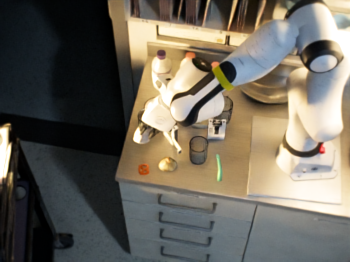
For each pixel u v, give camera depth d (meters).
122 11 2.242
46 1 3.794
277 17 1.793
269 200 2.094
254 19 1.865
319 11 1.588
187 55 2.184
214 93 1.672
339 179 2.124
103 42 3.623
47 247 2.738
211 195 2.118
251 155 2.172
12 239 1.890
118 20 2.288
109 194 3.096
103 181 3.135
